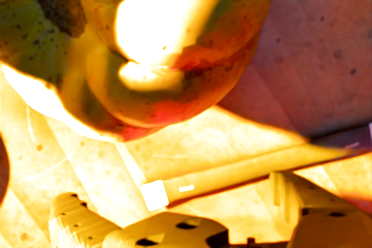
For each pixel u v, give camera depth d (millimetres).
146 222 129
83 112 166
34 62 171
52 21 165
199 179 253
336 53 244
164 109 156
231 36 151
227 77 166
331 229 116
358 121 256
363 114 255
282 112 252
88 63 160
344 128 256
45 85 173
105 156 253
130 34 140
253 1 152
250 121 252
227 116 250
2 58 174
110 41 147
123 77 150
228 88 175
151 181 259
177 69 151
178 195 256
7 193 256
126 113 157
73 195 181
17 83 176
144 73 149
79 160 253
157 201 257
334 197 164
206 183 254
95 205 261
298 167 262
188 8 139
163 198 256
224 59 159
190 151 255
